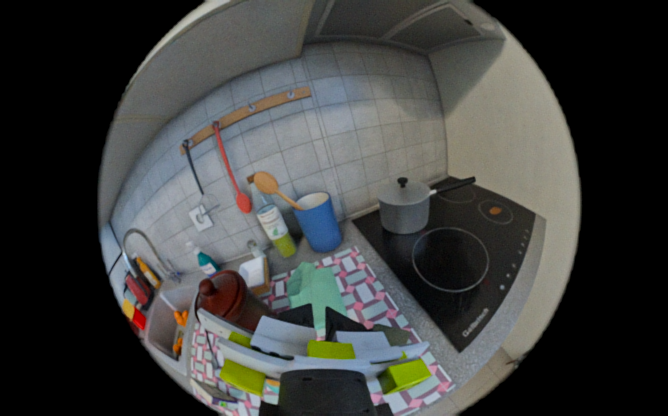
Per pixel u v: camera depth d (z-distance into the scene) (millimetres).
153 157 228
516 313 73
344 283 319
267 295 318
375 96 433
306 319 106
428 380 78
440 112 530
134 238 222
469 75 287
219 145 318
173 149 270
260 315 185
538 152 144
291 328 81
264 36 154
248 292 192
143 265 236
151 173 241
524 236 186
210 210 360
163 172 273
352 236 470
